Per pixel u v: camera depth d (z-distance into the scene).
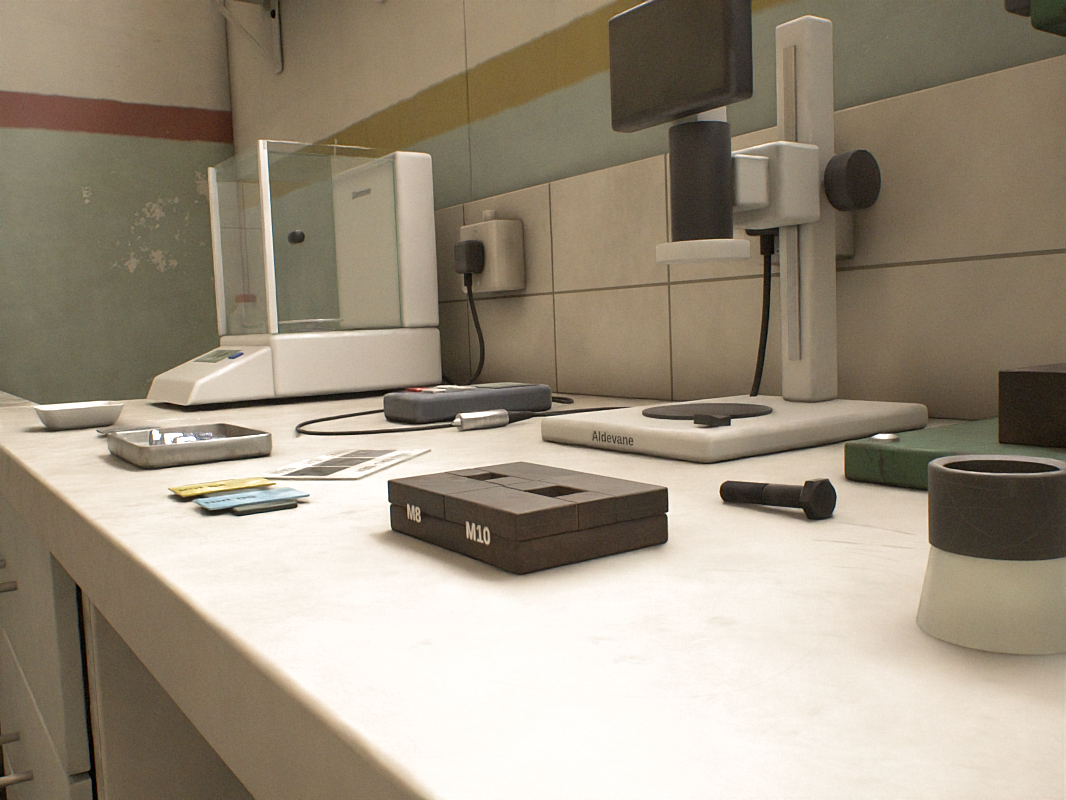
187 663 0.315
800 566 0.321
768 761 0.182
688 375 0.945
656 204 0.964
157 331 2.016
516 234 1.159
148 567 0.359
